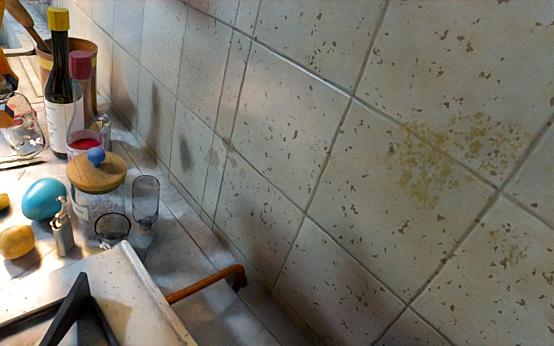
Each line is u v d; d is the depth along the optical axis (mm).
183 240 537
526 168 220
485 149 238
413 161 285
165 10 517
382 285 339
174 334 334
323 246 389
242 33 401
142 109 665
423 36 251
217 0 419
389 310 339
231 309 459
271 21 363
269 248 465
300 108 364
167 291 456
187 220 574
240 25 400
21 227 417
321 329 427
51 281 340
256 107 415
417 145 279
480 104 233
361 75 301
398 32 265
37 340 288
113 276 368
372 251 339
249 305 472
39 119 689
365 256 347
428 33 248
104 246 443
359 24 289
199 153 539
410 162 287
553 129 202
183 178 601
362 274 356
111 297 347
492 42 217
